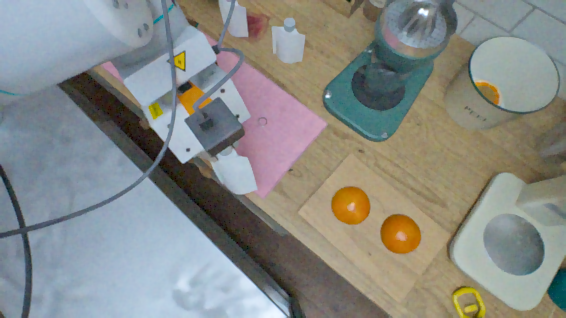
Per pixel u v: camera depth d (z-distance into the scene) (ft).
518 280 1.946
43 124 2.908
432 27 1.643
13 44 0.737
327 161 2.265
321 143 2.303
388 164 2.257
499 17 2.233
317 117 2.353
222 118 1.036
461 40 2.545
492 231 2.025
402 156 2.273
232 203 5.132
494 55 2.211
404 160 2.265
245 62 2.487
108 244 2.606
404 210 2.114
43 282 2.525
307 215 2.107
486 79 2.416
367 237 2.066
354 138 2.313
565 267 2.059
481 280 1.947
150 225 2.649
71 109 2.949
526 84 2.184
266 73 2.465
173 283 2.521
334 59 2.498
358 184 2.164
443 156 2.273
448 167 2.250
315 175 2.237
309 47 2.530
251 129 2.329
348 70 2.370
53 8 0.700
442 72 2.464
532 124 2.340
